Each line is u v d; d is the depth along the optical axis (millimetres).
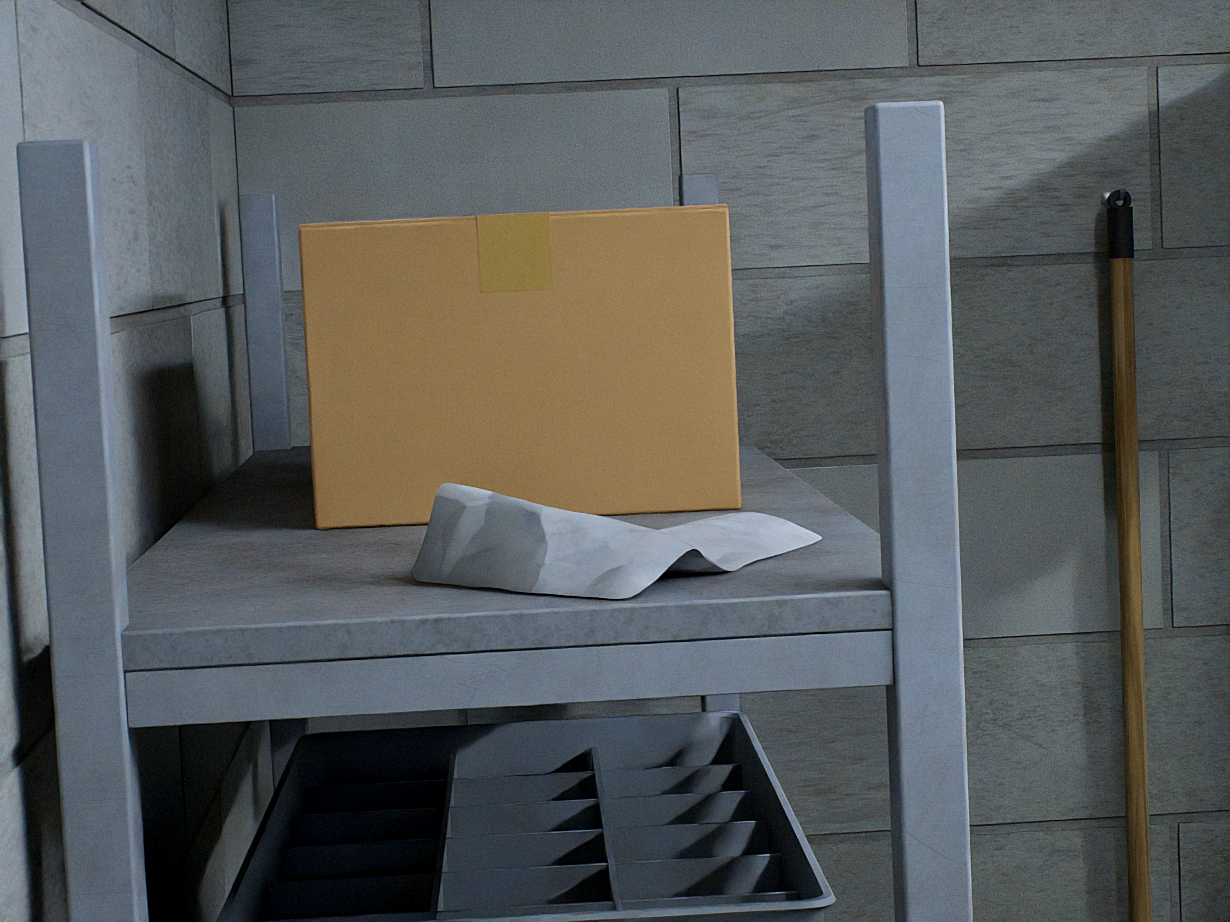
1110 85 2657
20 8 1380
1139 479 2695
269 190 2620
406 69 2617
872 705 2701
